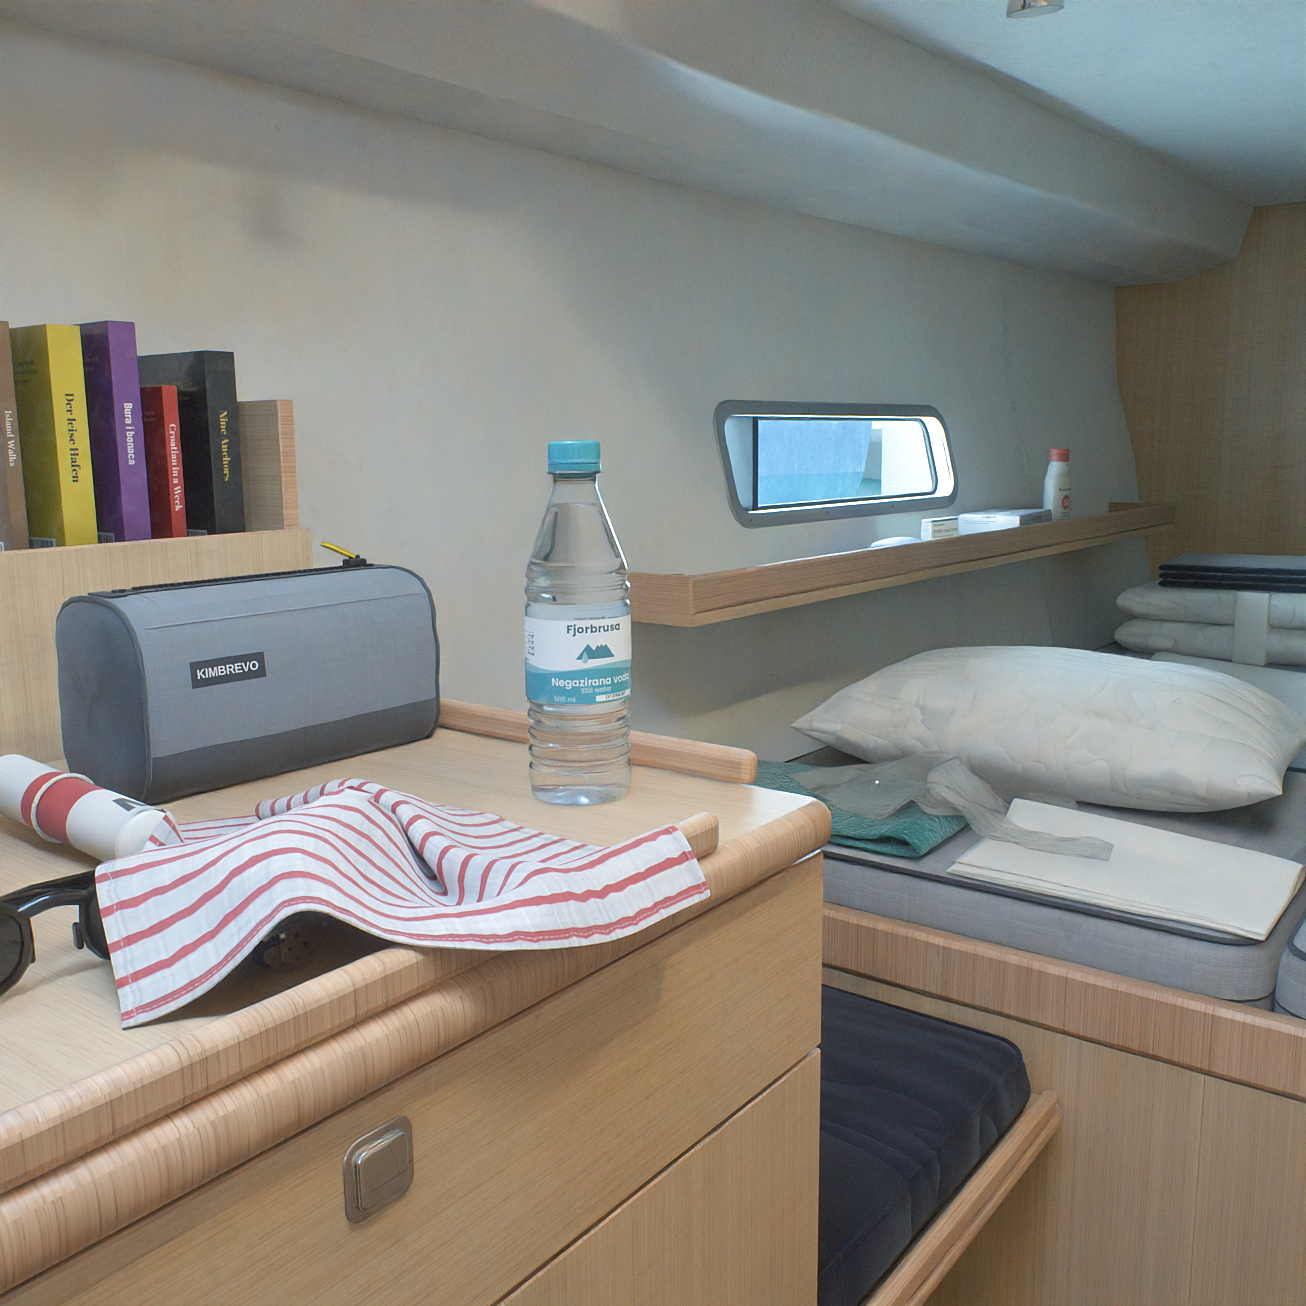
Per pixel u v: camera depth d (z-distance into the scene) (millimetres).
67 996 489
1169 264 2796
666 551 1698
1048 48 1667
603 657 719
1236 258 2897
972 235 2256
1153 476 3078
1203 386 2979
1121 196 2300
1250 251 2877
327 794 576
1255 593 2370
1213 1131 1131
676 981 636
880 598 2119
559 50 1247
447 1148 511
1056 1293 1249
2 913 480
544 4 1163
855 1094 1093
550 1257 579
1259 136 2178
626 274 1689
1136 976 1179
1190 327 2978
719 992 671
